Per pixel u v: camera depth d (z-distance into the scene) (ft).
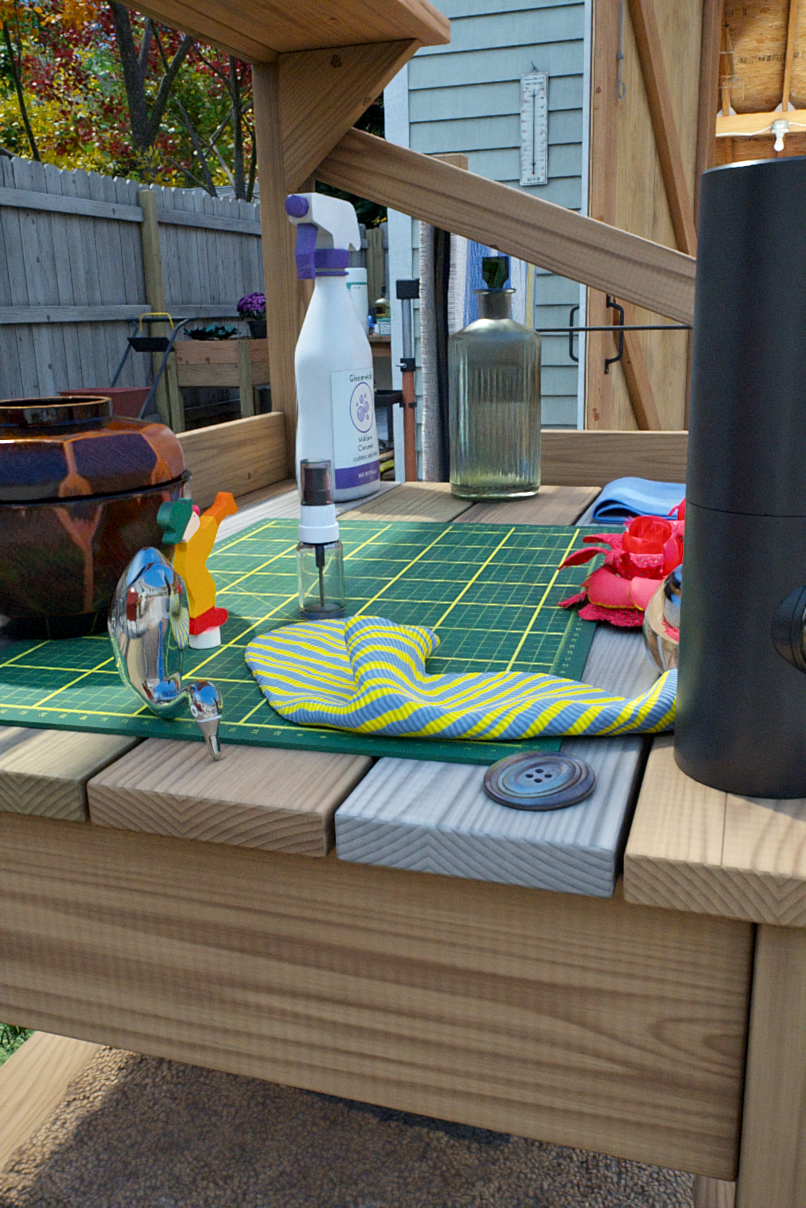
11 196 18.903
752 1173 1.203
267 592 2.141
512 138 12.846
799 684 1.176
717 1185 2.023
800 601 1.143
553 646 1.753
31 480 1.689
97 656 1.766
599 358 10.090
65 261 20.669
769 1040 1.152
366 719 1.365
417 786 1.274
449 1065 1.336
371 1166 2.023
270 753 1.381
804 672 1.174
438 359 3.999
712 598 1.196
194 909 1.398
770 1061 1.158
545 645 1.760
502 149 12.944
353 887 1.309
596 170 9.670
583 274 3.171
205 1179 2.008
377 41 3.072
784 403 1.097
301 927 1.351
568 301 13.145
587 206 9.802
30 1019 1.551
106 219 21.870
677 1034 1.222
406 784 1.280
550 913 1.232
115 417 1.892
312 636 1.785
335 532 1.902
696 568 1.213
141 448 1.794
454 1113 1.354
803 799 1.214
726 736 1.219
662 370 11.881
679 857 1.098
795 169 1.037
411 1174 2.013
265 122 3.355
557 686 1.500
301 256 2.971
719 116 25.378
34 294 19.850
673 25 10.877
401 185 3.269
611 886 1.132
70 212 20.532
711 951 1.181
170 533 1.705
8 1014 1.562
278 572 2.303
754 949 1.172
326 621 1.883
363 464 3.198
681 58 11.175
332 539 1.897
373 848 1.210
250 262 28.091
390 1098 1.380
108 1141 2.108
